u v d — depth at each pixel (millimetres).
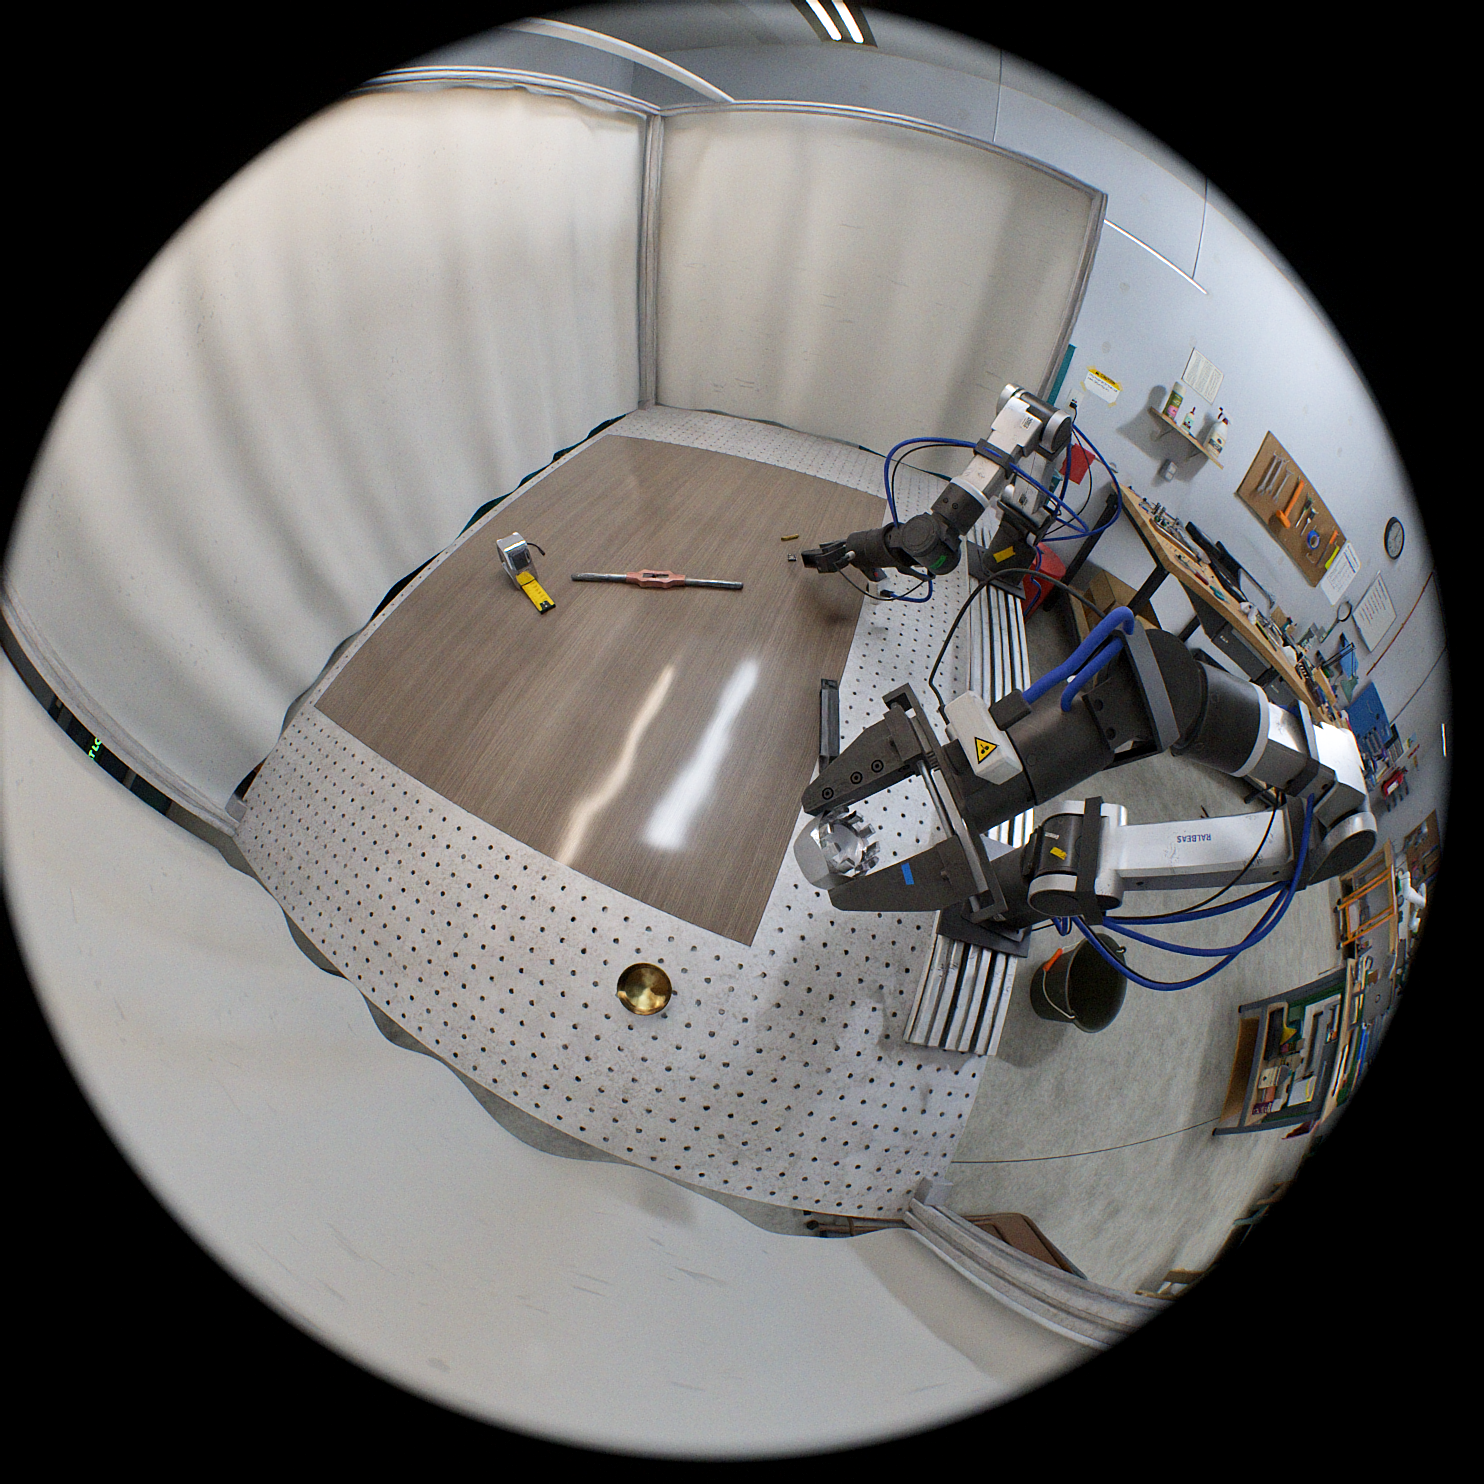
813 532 804
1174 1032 901
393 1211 102
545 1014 372
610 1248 147
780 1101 341
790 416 1080
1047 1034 1007
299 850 417
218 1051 100
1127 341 845
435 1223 114
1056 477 1189
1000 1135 829
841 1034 380
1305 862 108
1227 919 1136
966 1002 369
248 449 282
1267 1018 617
